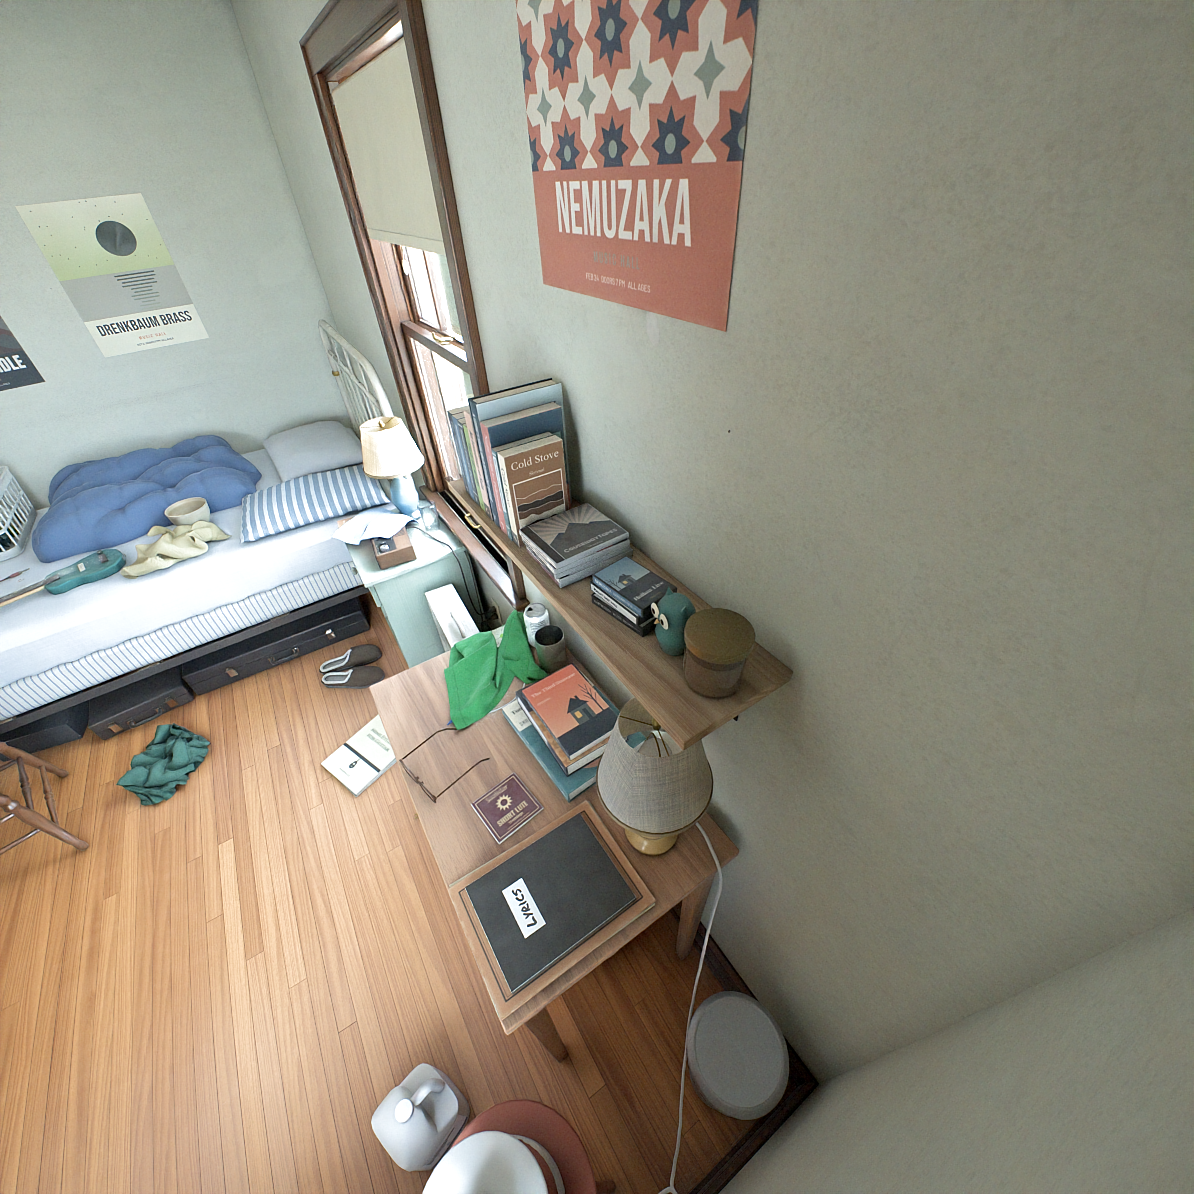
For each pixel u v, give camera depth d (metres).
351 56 1.138
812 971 0.961
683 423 0.668
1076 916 0.460
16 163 1.925
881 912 0.710
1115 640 0.357
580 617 0.769
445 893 1.619
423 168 1.049
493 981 0.812
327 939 1.529
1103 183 0.276
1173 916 0.389
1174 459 0.296
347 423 3.139
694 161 0.495
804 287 0.454
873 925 0.738
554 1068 1.284
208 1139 1.195
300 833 1.786
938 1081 0.536
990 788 0.489
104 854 1.747
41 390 2.312
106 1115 1.228
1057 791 0.434
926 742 0.534
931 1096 0.516
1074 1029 0.380
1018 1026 0.477
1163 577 0.321
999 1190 0.294
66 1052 1.326
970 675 0.463
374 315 1.932
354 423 3.103
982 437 0.381
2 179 1.926
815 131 0.394
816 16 0.360
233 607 2.113
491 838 1.006
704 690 0.638
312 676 2.354
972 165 0.322
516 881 0.917
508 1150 0.701
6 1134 1.198
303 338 2.783
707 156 0.481
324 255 2.333
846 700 0.611
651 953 1.470
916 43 0.320
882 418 0.441
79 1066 1.303
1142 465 0.310
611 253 0.653
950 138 0.326
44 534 2.025
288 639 2.364
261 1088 1.268
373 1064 1.301
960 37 0.301
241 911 1.596
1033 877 0.485
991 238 0.329
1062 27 0.264
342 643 2.512
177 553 1.975
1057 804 0.438
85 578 1.930
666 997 1.389
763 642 0.704
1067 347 0.319
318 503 2.169
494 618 2.100
